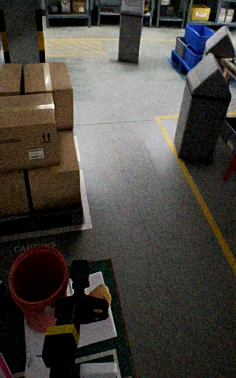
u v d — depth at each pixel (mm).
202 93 2373
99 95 3548
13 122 1662
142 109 3406
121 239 2092
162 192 2467
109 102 3449
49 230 2084
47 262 893
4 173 1803
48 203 1992
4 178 1773
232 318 1750
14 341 850
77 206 2110
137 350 1578
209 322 1722
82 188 2410
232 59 2636
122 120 3197
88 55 4413
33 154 1788
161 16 5847
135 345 1596
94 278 1021
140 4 3920
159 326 1682
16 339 855
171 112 3423
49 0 5531
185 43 4486
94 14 5832
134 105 3454
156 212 2304
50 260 885
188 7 5959
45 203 1984
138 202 2361
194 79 2446
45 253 867
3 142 1677
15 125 1645
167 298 1809
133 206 2326
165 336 1644
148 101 3556
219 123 2541
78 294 702
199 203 2416
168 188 2509
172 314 1739
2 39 2311
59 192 1959
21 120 1684
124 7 3923
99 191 2407
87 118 3161
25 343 849
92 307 724
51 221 2144
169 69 4322
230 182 2642
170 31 5689
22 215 1976
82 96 3493
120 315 939
